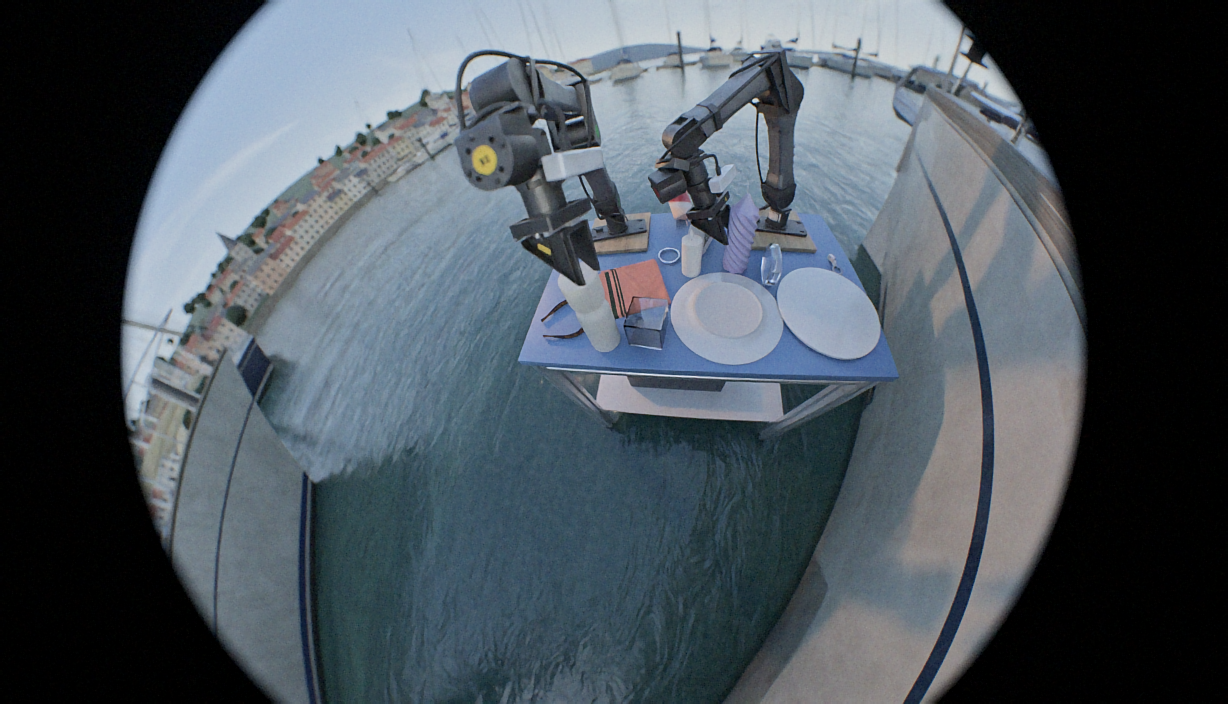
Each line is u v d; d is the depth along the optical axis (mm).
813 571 607
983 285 193
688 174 428
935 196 388
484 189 195
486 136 160
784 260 545
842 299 435
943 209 345
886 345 364
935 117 293
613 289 631
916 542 210
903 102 629
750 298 494
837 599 330
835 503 810
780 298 482
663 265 637
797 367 412
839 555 464
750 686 385
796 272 503
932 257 428
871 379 359
